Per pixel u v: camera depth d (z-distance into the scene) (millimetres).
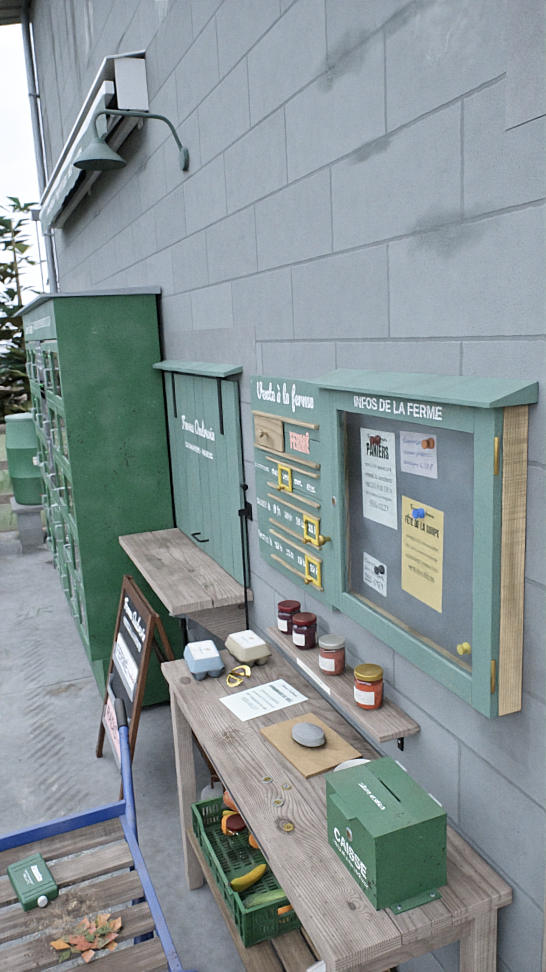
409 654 1474
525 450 1174
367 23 1463
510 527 1191
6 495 7224
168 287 3164
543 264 1098
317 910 1316
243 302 2320
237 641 2305
